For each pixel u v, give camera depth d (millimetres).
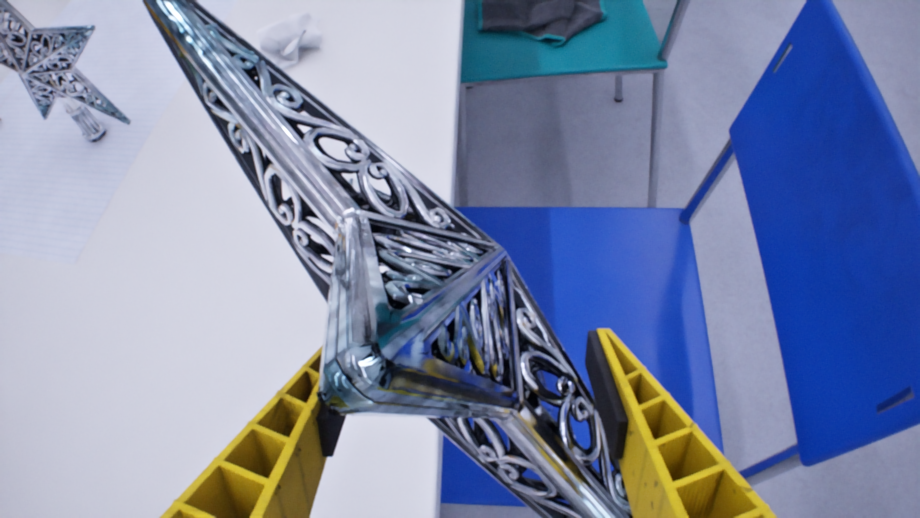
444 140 501
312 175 108
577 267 738
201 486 76
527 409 109
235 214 476
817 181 450
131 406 391
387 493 350
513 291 137
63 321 433
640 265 732
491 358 90
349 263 65
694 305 697
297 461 86
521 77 941
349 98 539
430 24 590
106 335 423
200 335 418
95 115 564
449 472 616
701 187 696
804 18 474
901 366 337
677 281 716
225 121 120
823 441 409
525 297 136
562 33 962
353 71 560
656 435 101
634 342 679
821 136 446
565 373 127
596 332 125
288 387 102
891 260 356
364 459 363
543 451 107
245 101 109
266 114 109
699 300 700
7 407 396
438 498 359
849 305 397
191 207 484
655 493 80
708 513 83
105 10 678
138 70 597
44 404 395
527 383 116
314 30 600
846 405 388
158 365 407
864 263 384
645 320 692
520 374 114
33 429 385
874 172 379
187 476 363
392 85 544
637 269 730
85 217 489
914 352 326
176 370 404
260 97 110
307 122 118
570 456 109
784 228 496
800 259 467
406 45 575
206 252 457
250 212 476
